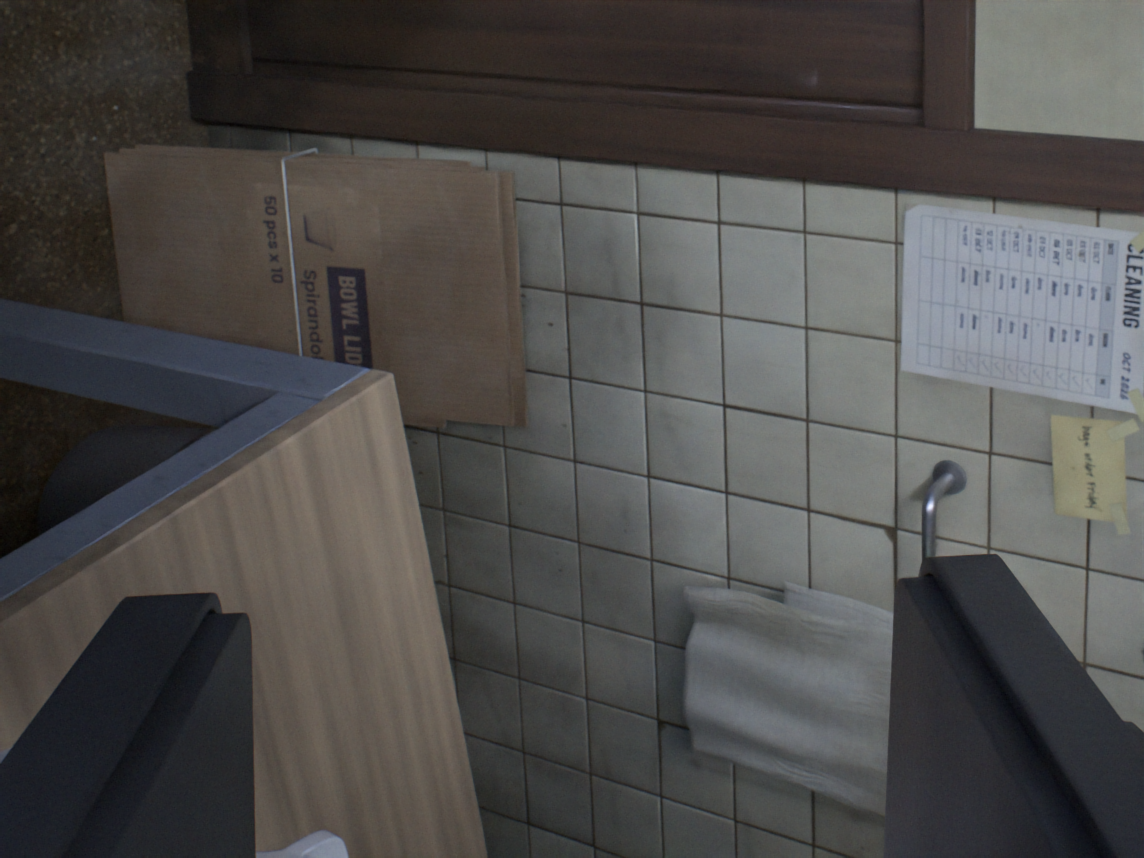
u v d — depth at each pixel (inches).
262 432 26.22
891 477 54.31
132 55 63.16
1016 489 52.04
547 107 56.96
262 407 27.19
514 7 57.80
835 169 51.75
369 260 59.38
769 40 52.90
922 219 51.38
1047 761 2.84
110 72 62.22
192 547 23.96
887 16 50.61
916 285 52.01
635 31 55.44
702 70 54.44
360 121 61.56
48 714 2.82
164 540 23.42
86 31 61.00
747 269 55.34
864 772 53.88
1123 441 49.64
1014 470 51.92
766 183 54.20
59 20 59.81
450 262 58.42
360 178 58.69
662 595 60.45
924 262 51.68
